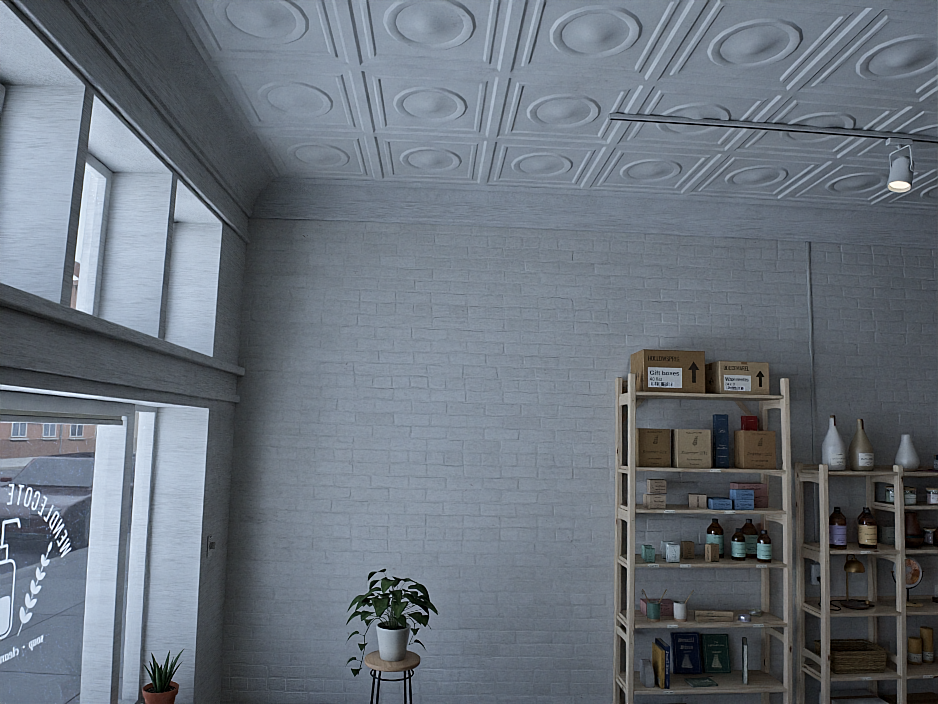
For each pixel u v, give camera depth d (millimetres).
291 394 3837
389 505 3791
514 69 2602
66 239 1997
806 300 4043
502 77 2651
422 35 2387
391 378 3874
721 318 4006
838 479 3926
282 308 3891
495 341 3927
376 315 3911
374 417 3843
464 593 3753
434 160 3485
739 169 3495
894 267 4097
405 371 3881
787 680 3477
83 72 2012
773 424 3946
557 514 3828
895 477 3653
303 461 3798
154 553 3269
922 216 3990
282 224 3947
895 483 3651
